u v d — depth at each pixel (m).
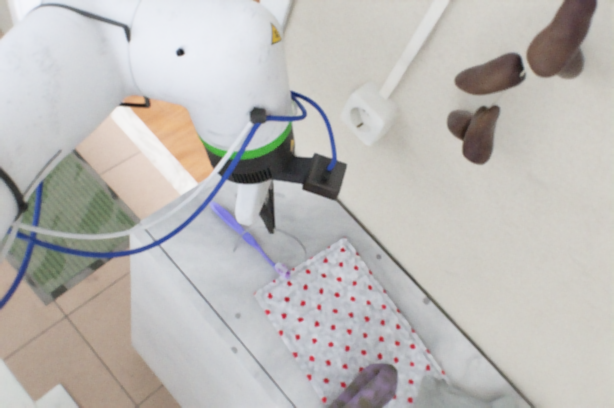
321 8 0.809
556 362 0.863
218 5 0.488
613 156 0.614
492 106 0.589
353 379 0.889
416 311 0.974
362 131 0.829
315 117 0.960
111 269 1.751
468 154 0.623
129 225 1.819
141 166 1.932
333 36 0.822
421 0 0.680
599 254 0.697
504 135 0.700
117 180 1.887
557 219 0.713
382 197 0.948
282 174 0.653
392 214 0.954
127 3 0.496
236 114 0.516
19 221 0.490
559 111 0.630
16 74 0.438
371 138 0.820
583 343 0.800
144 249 0.556
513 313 0.871
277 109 0.541
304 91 0.943
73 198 1.813
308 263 0.957
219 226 0.950
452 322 1.002
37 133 0.437
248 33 0.473
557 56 0.490
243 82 0.487
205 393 1.198
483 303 0.910
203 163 1.999
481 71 0.575
